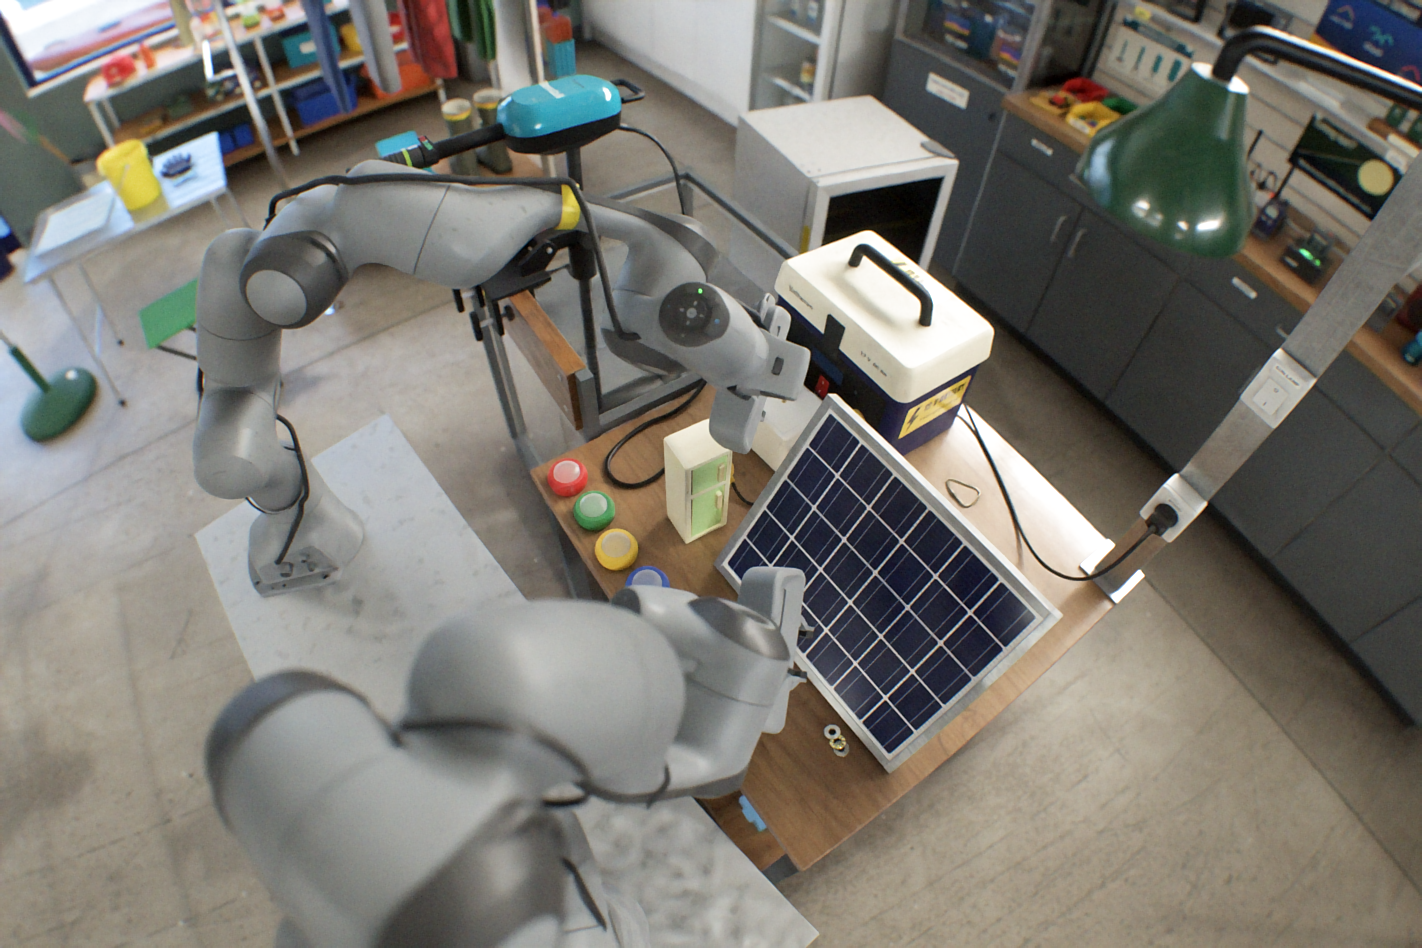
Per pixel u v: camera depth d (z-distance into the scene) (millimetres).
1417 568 1496
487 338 1812
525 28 2282
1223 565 2074
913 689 899
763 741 967
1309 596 1862
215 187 2011
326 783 272
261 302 622
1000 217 2361
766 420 1177
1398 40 1321
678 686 434
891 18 2633
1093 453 2336
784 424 1172
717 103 3627
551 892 275
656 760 451
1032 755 1717
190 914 1358
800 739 970
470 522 2090
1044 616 773
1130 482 2267
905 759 911
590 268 1401
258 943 1346
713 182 3234
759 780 934
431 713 317
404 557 1129
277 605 1062
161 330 1948
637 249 769
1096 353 2275
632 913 789
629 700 375
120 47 2764
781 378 817
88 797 1487
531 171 2869
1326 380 1576
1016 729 1761
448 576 1112
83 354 2505
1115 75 2177
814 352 1229
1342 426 1581
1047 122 1977
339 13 3353
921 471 1256
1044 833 1593
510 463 2224
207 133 3362
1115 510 2194
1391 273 545
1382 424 1470
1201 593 2010
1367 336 1462
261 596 1069
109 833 1441
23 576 1864
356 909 238
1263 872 1486
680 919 829
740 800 1474
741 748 609
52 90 2618
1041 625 776
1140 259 1956
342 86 2089
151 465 2166
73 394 2272
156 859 1424
